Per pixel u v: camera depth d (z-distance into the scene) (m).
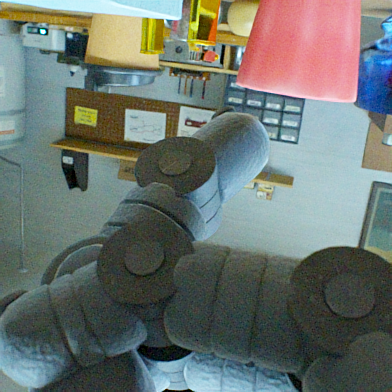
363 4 0.512
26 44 2.335
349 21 0.362
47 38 2.302
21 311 0.092
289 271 0.091
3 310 0.098
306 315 0.084
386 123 1.957
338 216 2.737
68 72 2.881
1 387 1.964
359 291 0.085
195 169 0.131
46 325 0.089
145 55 0.495
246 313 0.087
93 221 3.115
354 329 0.081
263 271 0.092
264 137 0.146
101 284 0.093
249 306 0.087
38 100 2.976
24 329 0.089
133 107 2.822
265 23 0.370
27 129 3.048
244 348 0.089
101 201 3.062
